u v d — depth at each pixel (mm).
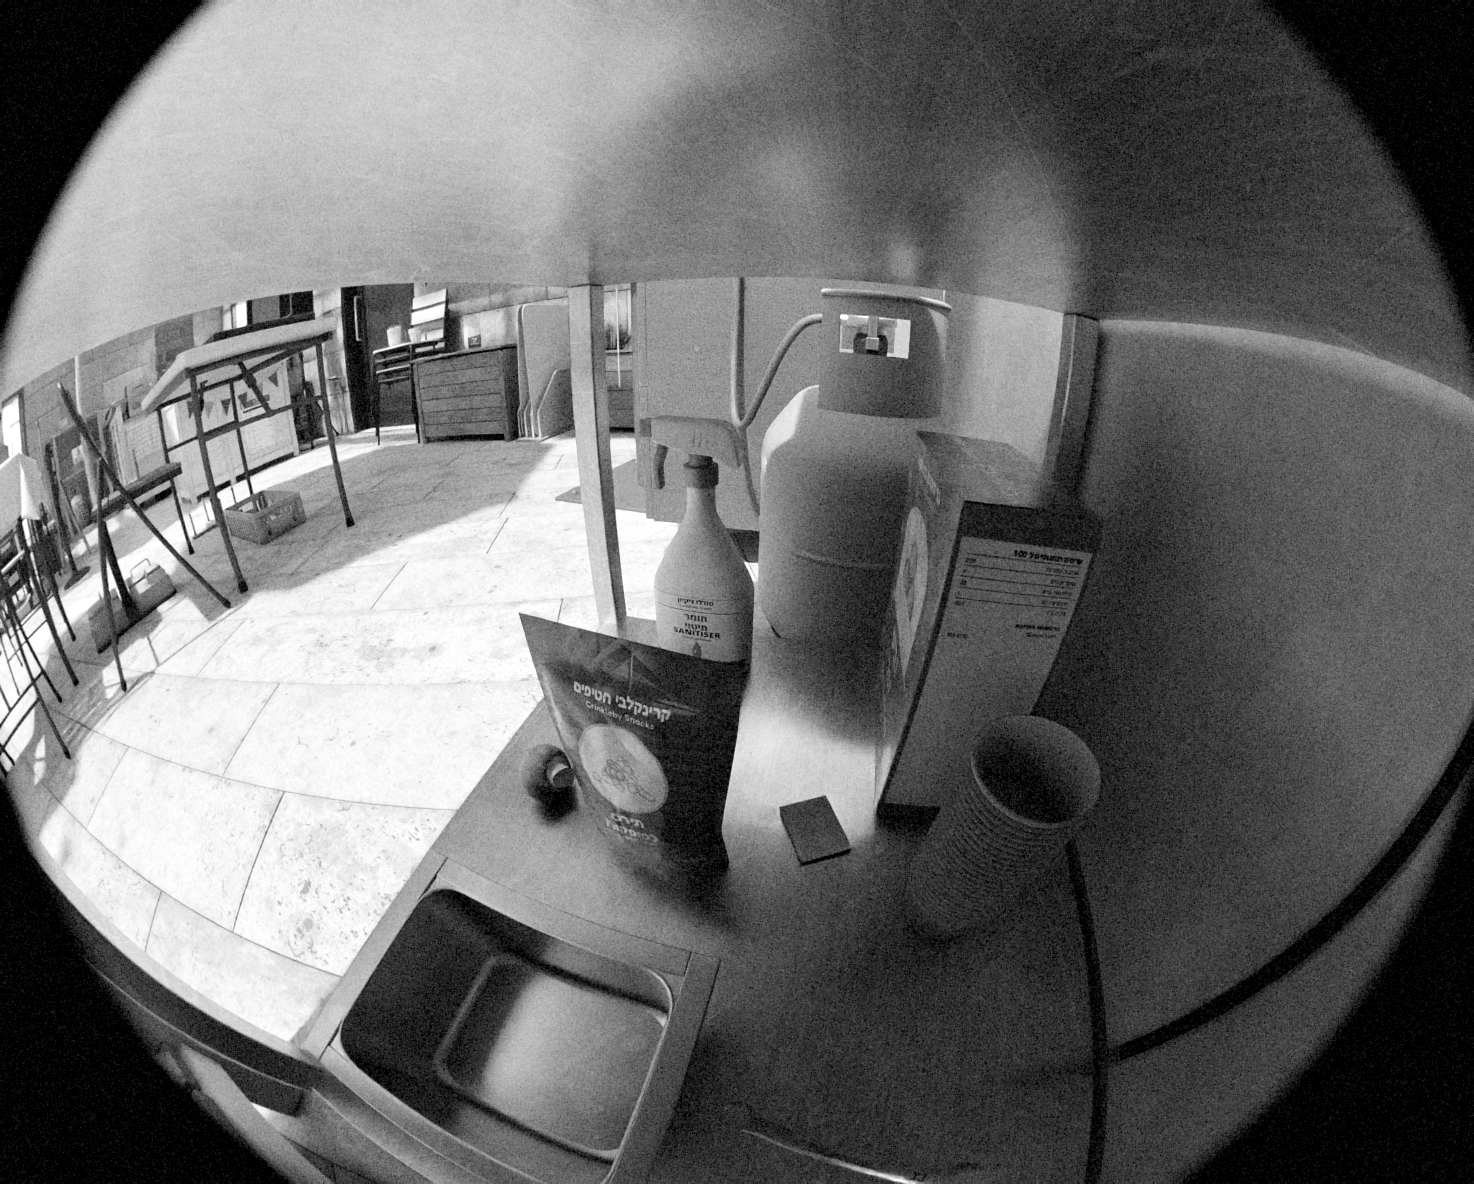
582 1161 87
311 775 475
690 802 259
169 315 79
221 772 405
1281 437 130
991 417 703
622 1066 163
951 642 265
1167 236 89
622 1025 189
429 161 79
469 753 582
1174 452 241
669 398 941
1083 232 121
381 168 72
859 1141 113
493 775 369
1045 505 230
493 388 2290
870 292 492
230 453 2097
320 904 308
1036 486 263
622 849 314
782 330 836
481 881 193
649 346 901
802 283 788
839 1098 145
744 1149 114
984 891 194
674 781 250
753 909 277
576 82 60
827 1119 131
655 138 95
